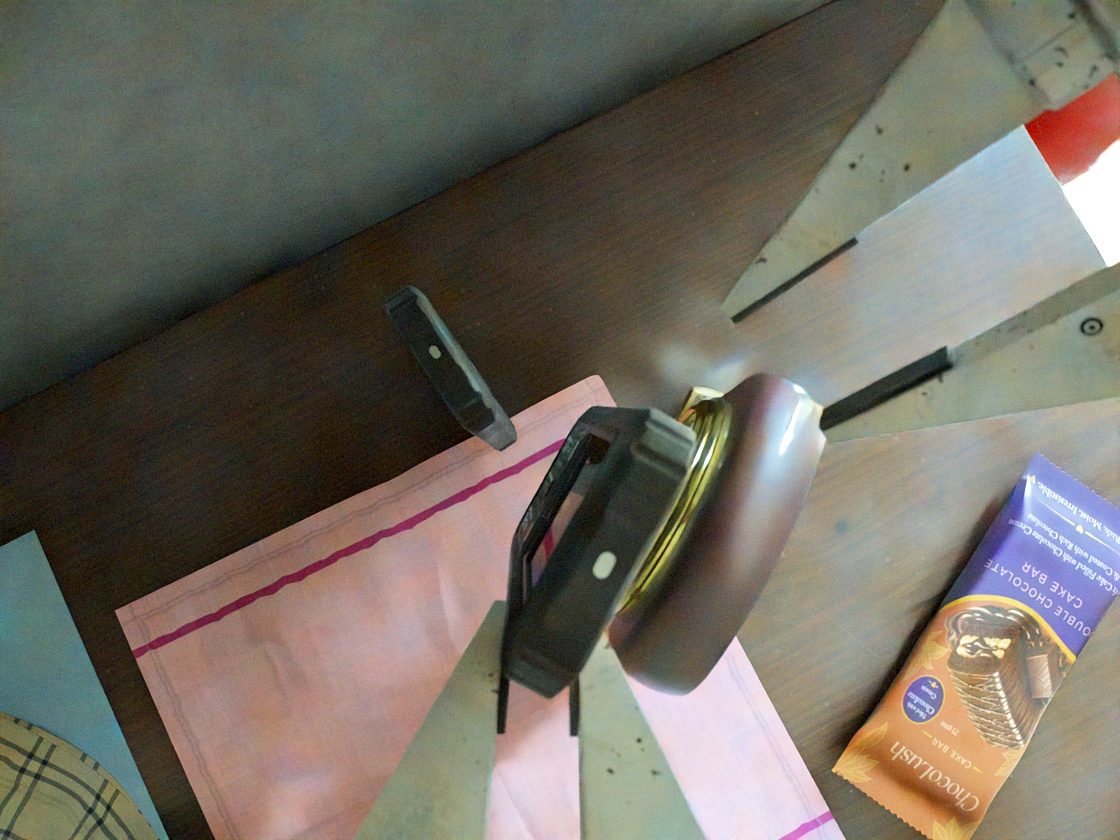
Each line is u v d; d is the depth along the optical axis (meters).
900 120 0.128
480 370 0.389
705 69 0.406
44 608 0.376
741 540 0.214
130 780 0.367
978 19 0.116
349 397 0.387
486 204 0.398
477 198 0.399
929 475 0.382
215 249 0.366
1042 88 0.115
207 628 0.374
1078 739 0.367
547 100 0.388
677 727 0.368
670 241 0.396
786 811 0.363
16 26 0.200
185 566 0.378
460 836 0.123
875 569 0.377
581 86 0.392
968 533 0.378
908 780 0.346
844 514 0.380
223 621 0.374
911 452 0.383
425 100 0.333
